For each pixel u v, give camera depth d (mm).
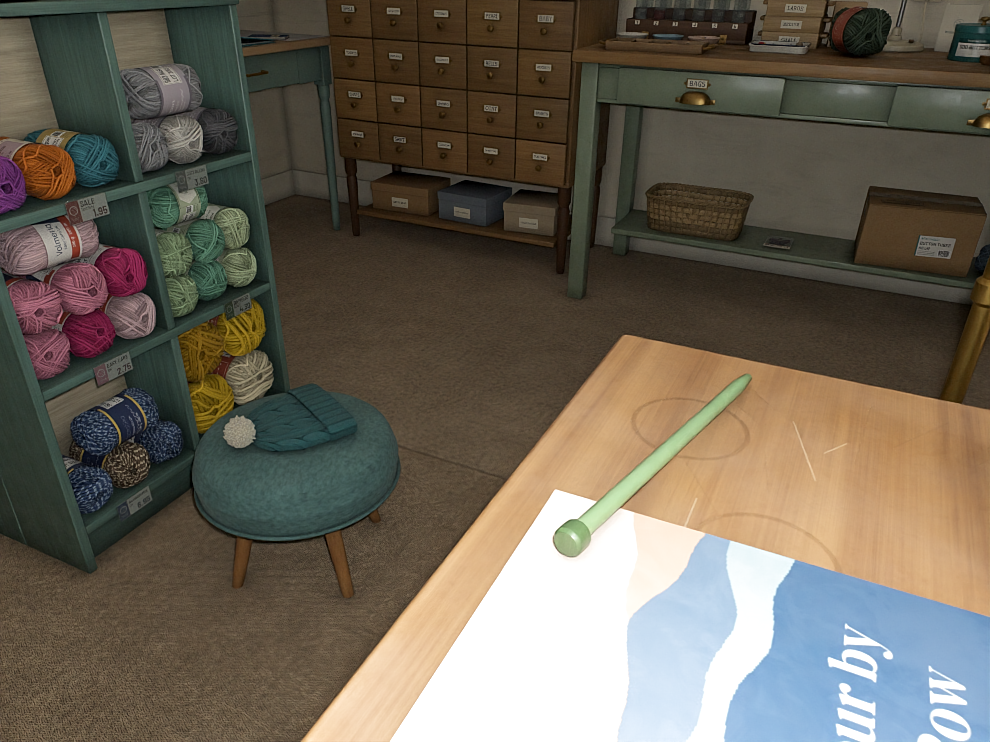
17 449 1361
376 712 302
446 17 2577
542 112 2572
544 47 2476
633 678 297
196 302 1557
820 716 284
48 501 1396
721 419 496
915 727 280
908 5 2361
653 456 419
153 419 1524
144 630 1332
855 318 2528
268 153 3529
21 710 1193
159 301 1465
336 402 1383
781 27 2339
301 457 1294
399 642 332
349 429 1337
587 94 2322
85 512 1430
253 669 1262
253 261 1680
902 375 2185
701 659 305
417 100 2761
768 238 2684
